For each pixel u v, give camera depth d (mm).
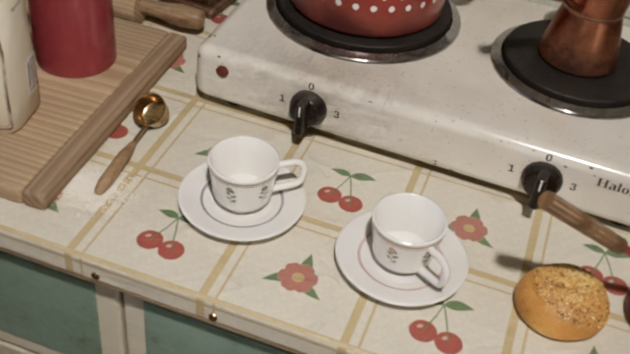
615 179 737
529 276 691
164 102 815
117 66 874
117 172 764
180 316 730
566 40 805
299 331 660
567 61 811
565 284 674
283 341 672
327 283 699
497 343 667
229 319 679
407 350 654
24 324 826
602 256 753
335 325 666
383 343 657
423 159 802
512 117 777
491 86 813
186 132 831
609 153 749
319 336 657
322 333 659
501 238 759
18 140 771
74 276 752
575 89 799
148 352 781
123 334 789
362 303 686
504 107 788
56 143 773
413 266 684
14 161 749
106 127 801
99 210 738
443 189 802
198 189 754
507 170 772
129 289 700
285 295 685
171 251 710
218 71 822
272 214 743
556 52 815
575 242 764
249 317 668
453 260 715
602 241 607
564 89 798
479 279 718
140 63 887
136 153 800
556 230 773
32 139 774
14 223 717
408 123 782
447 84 808
